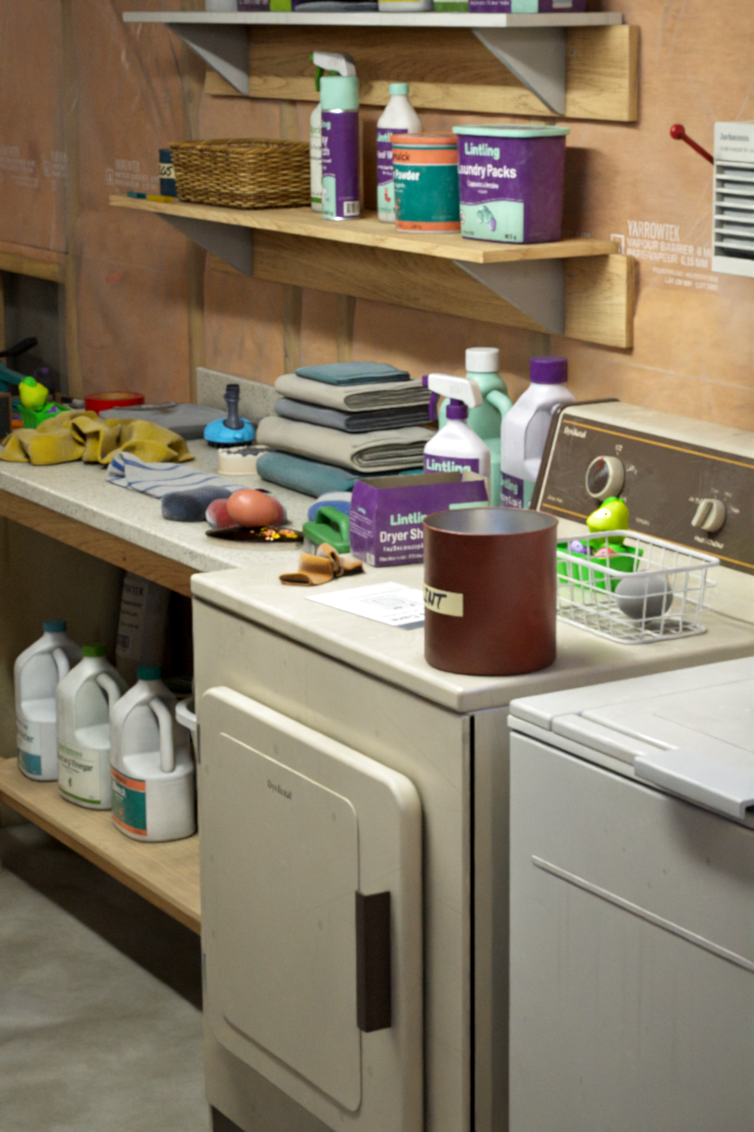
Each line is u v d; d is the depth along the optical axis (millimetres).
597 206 3909
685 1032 2586
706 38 3632
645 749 2606
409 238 3939
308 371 4253
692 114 3693
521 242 3825
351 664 3050
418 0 4075
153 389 5348
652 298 3832
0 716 5189
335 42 4489
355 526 3485
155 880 4242
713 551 3316
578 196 3947
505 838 2905
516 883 2825
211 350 5105
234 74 4765
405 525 3438
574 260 3942
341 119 4217
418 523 3445
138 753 4441
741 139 3352
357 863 3024
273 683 3240
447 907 2923
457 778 2869
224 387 5014
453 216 4003
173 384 5262
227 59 4752
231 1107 3505
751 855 2458
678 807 2550
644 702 2766
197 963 4496
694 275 3710
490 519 3000
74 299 5660
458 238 3932
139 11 5221
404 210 4019
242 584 3347
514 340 4143
